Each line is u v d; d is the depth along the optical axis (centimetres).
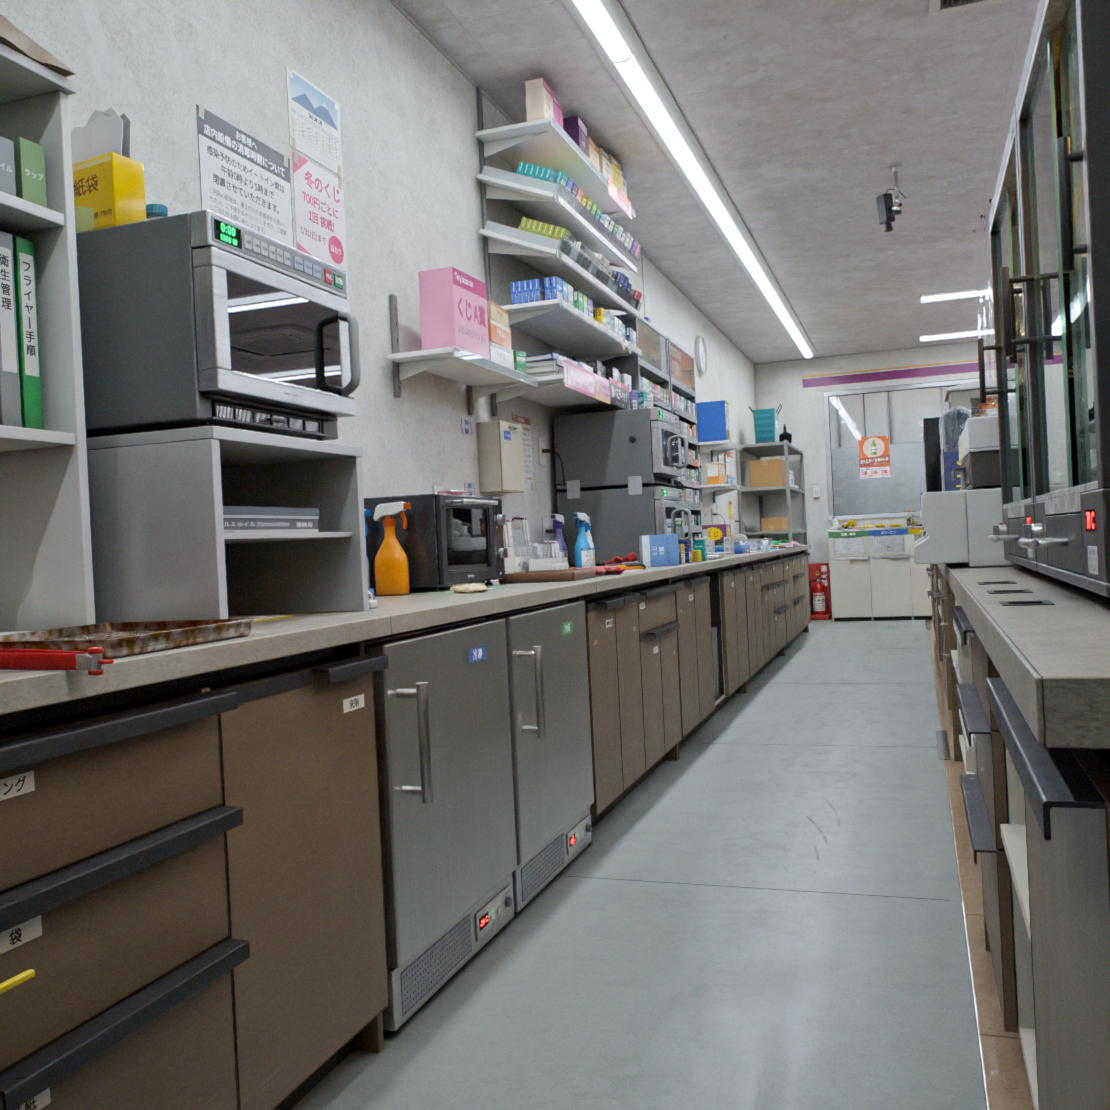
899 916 238.8
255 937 150.0
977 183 546.9
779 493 1039.6
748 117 446.0
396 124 336.6
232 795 146.4
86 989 119.8
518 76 396.5
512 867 241.5
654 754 374.7
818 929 233.4
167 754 134.3
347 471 202.3
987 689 110.9
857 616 1012.1
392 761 189.5
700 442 776.6
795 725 481.8
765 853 290.8
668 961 219.7
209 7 247.1
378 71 326.5
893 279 749.2
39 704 110.7
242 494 210.4
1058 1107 93.9
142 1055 127.7
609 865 286.8
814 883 264.0
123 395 167.8
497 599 232.2
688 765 408.0
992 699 103.6
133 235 166.5
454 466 367.5
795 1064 174.6
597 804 307.6
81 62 207.4
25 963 111.9
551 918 248.3
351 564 202.4
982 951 217.1
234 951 140.0
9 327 156.2
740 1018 192.2
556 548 398.9
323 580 204.6
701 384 811.2
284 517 185.5
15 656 115.2
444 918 206.8
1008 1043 178.3
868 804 337.3
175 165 232.9
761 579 649.7
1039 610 106.8
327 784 169.7
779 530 941.2
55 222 159.7
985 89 429.0
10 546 166.3
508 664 247.4
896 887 258.2
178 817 135.7
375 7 326.5
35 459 164.3
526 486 434.7
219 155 248.0
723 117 444.7
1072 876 77.3
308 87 286.9
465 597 238.7
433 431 352.7
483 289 344.1
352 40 311.7
